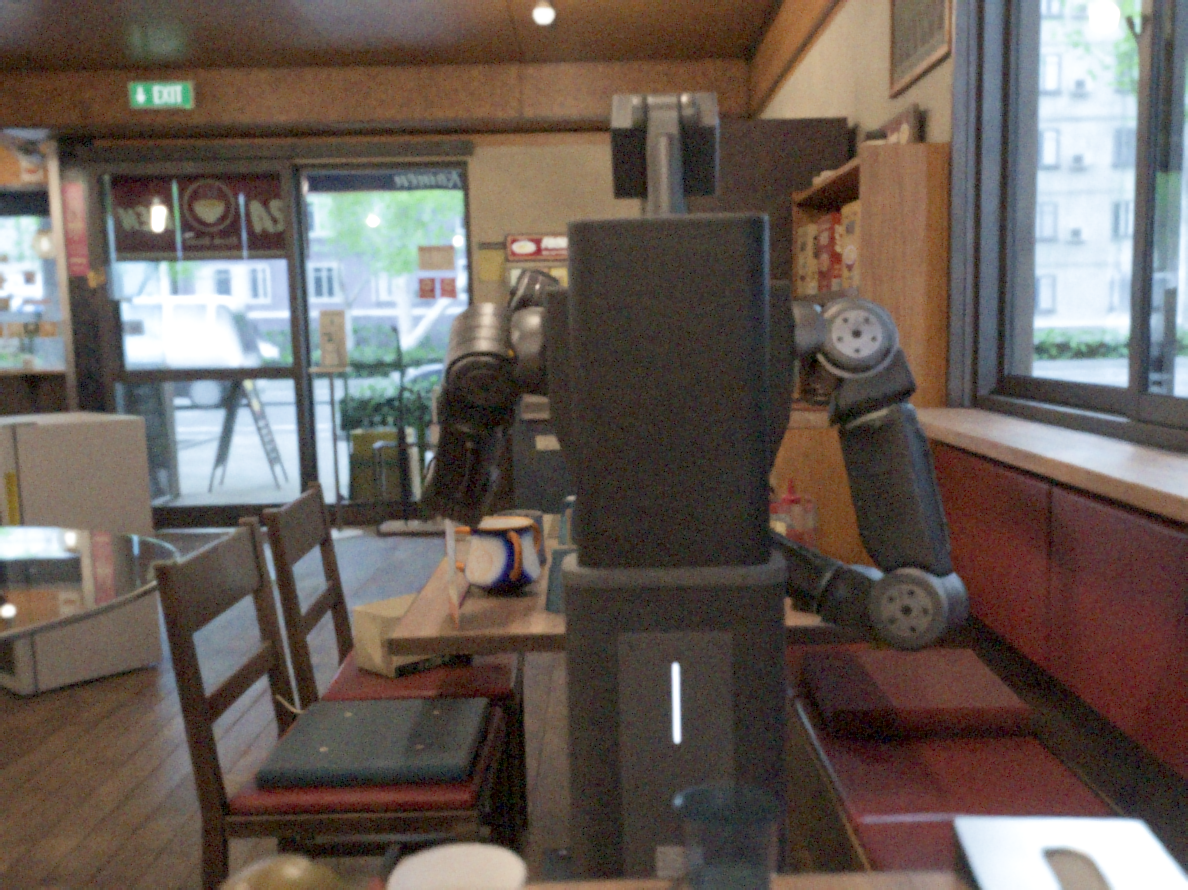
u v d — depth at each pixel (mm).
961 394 2575
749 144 3567
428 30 5330
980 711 1893
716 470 1132
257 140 6376
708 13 5153
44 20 5052
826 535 2722
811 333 1281
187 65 5931
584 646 1144
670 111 1263
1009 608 2158
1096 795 1665
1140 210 1798
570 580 1142
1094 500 1780
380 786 1716
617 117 1287
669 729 1147
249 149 6318
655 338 1118
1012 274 2488
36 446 3582
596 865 1169
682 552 1142
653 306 1115
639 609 1136
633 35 5507
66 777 2954
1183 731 1517
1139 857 755
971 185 2529
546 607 1741
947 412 2467
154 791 2848
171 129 6122
